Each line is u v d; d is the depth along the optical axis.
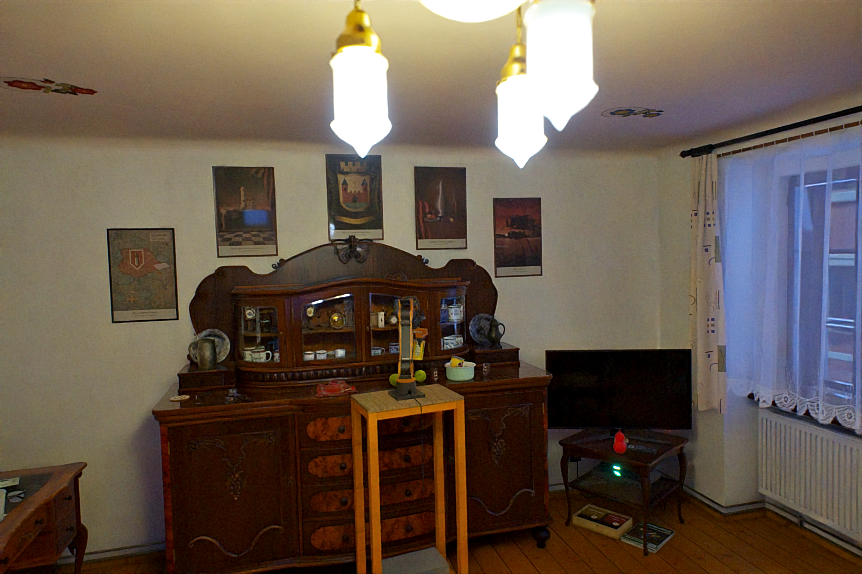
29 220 3.114
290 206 3.464
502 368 3.475
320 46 1.841
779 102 2.755
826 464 3.147
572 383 3.607
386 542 3.014
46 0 1.485
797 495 3.332
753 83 2.420
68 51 1.844
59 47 1.809
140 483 3.326
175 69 2.032
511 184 3.831
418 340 3.035
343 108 0.973
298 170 3.465
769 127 3.157
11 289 3.109
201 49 1.843
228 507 2.849
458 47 1.886
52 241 3.147
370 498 2.536
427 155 3.657
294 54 1.906
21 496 2.422
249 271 3.381
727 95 2.597
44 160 3.119
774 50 2.015
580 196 3.968
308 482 2.923
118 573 3.230
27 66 1.978
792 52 2.043
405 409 2.571
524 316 3.905
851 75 2.351
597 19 1.689
